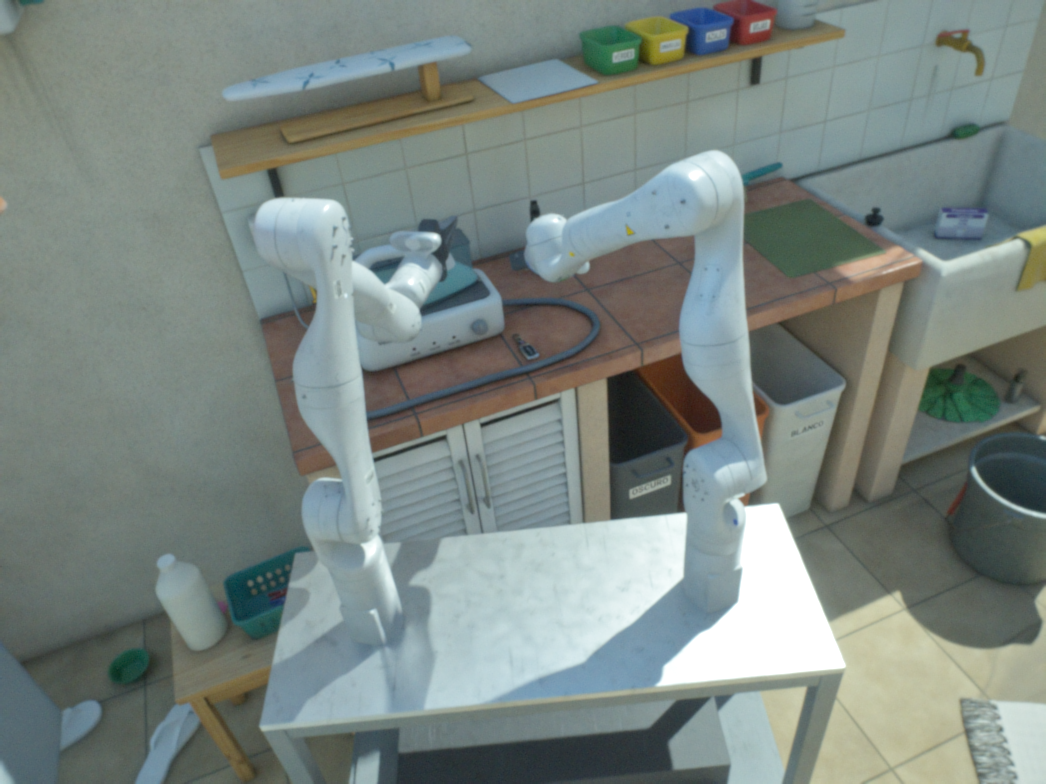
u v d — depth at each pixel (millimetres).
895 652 2063
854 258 1911
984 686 1971
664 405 2173
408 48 1621
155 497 2124
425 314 1695
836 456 2315
